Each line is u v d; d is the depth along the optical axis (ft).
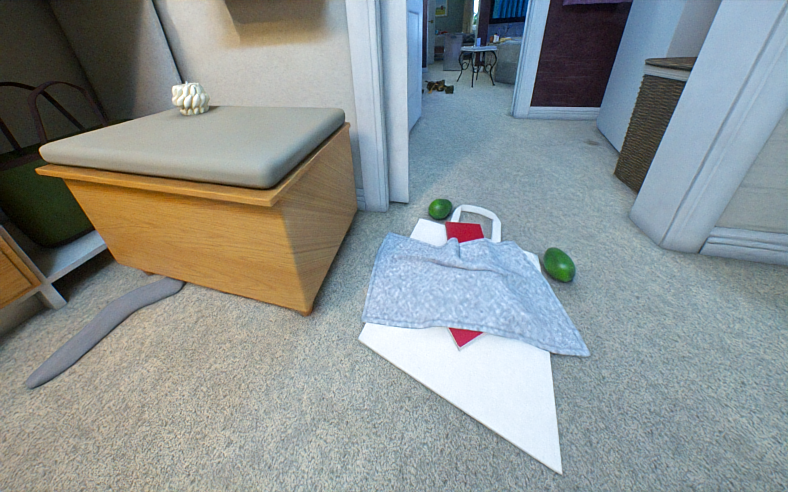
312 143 1.674
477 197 3.155
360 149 2.705
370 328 1.770
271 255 1.545
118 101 3.277
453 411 1.373
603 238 2.441
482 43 12.929
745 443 1.218
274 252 1.524
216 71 2.826
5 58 2.660
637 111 3.058
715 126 1.884
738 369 1.476
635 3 4.185
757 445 1.210
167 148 1.513
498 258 2.186
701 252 2.210
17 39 2.731
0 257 1.724
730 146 1.861
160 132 1.818
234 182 1.307
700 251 2.214
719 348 1.576
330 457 1.243
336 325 1.819
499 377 1.472
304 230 1.615
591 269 2.135
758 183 1.941
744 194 1.994
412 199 3.186
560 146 4.405
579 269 2.141
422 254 2.312
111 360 1.685
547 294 1.932
